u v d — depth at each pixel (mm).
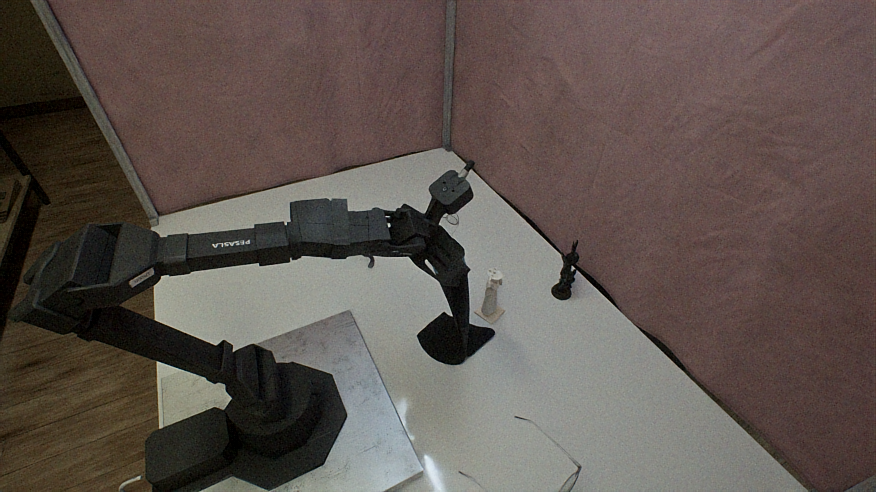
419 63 1260
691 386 819
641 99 762
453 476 694
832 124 534
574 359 859
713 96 643
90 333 460
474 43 1174
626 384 820
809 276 602
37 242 2224
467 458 715
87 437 1492
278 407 636
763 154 614
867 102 497
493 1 1044
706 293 766
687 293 800
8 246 1946
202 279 1004
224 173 1202
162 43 960
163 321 913
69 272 401
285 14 1024
